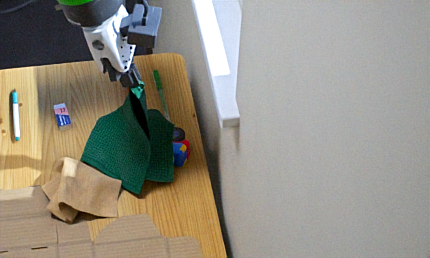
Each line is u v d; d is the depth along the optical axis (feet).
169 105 6.651
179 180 6.257
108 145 6.342
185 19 7.179
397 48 2.712
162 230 6.011
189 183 6.245
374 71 2.940
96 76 6.793
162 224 6.039
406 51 2.642
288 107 4.146
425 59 2.507
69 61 10.316
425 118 2.554
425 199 2.615
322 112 3.599
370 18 2.920
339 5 3.229
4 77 6.755
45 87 6.711
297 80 3.933
